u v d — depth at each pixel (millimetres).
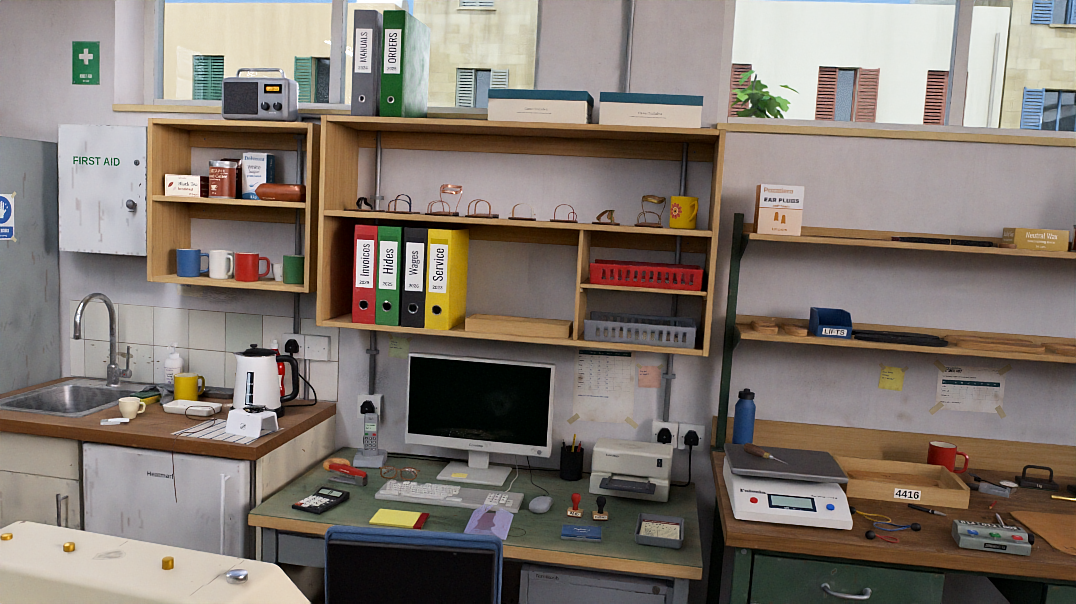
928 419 2667
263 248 2981
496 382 2700
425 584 1931
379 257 2619
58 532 916
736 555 2022
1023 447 2592
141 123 3007
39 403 2879
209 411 2694
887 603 1978
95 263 3101
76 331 2820
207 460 2440
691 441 2746
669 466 2578
